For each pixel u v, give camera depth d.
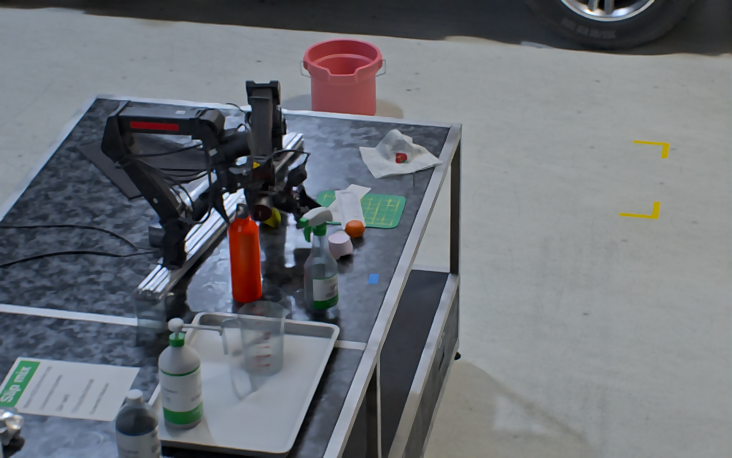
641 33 7.598
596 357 5.708
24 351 4.314
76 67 7.637
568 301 5.995
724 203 6.552
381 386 5.033
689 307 5.953
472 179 6.735
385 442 4.811
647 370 5.642
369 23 7.995
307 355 4.276
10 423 3.985
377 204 4.904
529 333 5.832
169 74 7.564
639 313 5.926
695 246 6.292
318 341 4.327
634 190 6.645
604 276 6.128
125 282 4.579
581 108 7.236
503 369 5.657
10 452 3.970
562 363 5.682
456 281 5.510
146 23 8.027
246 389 4.159
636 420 5.416
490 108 7.247
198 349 4.304
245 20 8.041
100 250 4.718
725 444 5.308
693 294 6.022
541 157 6.879
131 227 4.820
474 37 7.849
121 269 4.634
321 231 4.353
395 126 5.313
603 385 5.575
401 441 4.812
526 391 5.553
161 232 4.714
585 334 5.822
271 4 8.194
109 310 4.466
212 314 4.394
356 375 4.208
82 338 4.359
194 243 4.683
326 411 4.087
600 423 5.405
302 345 4.313
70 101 7.354
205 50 7.769
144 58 7.706
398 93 7.378
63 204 4.933
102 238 4.771
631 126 7.093
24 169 6.851
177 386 3.972
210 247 4.724
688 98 7.302
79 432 4.030
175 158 5.134
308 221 4.313
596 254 6.254
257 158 4.622
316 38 7.862
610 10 7.608
